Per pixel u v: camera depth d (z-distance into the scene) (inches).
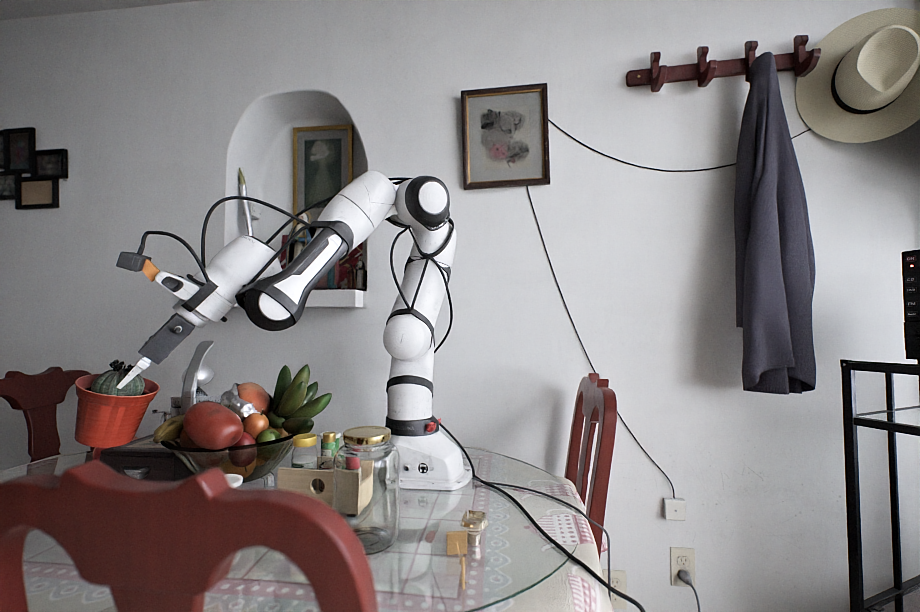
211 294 29.62
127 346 58.23
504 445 51.46
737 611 47.54
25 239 60.97
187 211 58.03
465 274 52.97
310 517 12.60
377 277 54.34
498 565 24.46
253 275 31.24
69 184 60.48
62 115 61.13
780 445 47.75
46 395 45.96
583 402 43.18
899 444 46.31
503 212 52.73
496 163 52.63
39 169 60.62
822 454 47.19
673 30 51.19
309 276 30.34
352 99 55.82
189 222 57.92
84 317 59.24
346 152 63.26
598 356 50.58
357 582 12.66
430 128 54.35
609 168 51.39
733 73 49.51
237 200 59.97
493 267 52.58
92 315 59.10
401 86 55.07
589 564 24.58
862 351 47.16
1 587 15.21
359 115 55.60
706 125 50.24
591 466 50.13
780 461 47.68
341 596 12.74
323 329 54.91
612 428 33.00
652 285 50.19
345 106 55.90
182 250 57.86
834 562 46.58
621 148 51.32
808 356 42.71
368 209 34.25
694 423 48.95
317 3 57.04
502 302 52.25
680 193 50.26
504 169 52.50
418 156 54.38
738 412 48.43
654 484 49.19
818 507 47.01
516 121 52.38
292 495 13.33
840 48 46.77
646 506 49.19
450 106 54.16
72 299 59.60
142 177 59.10
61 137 60.99
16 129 60.67
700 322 49.36
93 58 60.92
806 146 48.80
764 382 44.05
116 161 59.72
